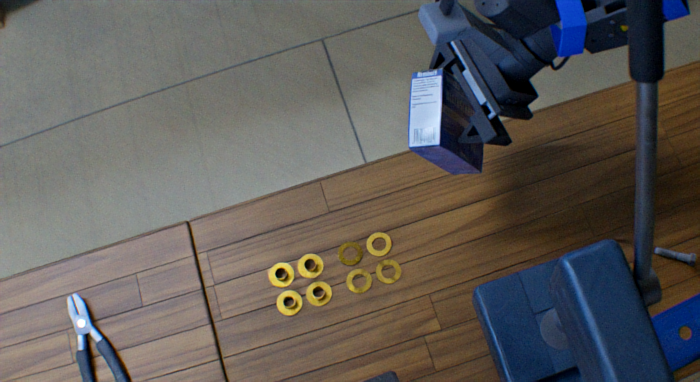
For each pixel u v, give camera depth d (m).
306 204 0.969
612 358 0.607
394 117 2.031
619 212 0.925
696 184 0.929
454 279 0.912
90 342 0.920
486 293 0.840
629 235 0.911
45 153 2.093
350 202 0.965
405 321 0.897
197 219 0.975
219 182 2.003
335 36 2.154
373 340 0.891
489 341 0.848
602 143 0.965
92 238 1.972
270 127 2.055
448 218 0.944
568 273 0.644
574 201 0.937
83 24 2.268
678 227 0.908
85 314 0.922
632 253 0.902
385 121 2.029
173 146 2.060
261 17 2.206
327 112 2.057
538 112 0.991
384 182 0.971
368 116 2.040
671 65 2.020
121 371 0.889
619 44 0.701
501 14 0.696
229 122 2.073
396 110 2.039
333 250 0.941
